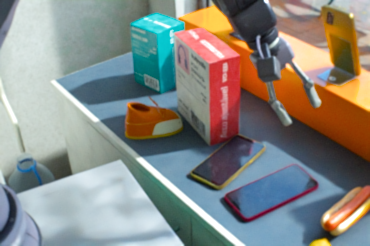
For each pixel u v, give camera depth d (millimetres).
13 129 1450
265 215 846
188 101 1063
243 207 852
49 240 769
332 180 912
